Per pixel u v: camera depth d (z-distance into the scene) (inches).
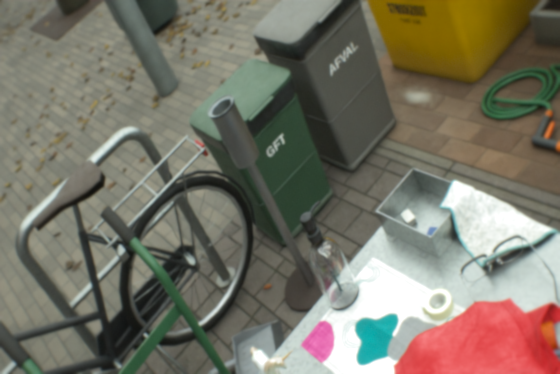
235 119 99.65
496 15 130.44
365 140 132.04
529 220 56.67
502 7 130.85
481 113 125.47
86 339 115.74
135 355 68.11
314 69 120.79
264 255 128.99
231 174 124.53
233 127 99.79
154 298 114.07
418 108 136.08
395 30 140.87
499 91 127.15
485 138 120.47
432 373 50.73
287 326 113.90
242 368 112.15
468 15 126.17
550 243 54.37
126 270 106.32
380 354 54.96
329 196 129.67
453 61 132.57
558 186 105.54
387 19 140.68
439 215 62.11
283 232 110.84
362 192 127.31
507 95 125.32
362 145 131.90
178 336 117.73
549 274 52.55
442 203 60.43
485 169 115.44
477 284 55.04
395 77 147.31
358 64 126.42
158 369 122.60
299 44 117.41
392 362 53.90
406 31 138.19
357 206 125.30
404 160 127.32
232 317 121.82
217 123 99.60
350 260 116.69
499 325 50.59
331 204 129.27
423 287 57.38
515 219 57.36
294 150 122.28
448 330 51.92
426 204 63.87
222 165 125.82
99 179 96.06
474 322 51.47
